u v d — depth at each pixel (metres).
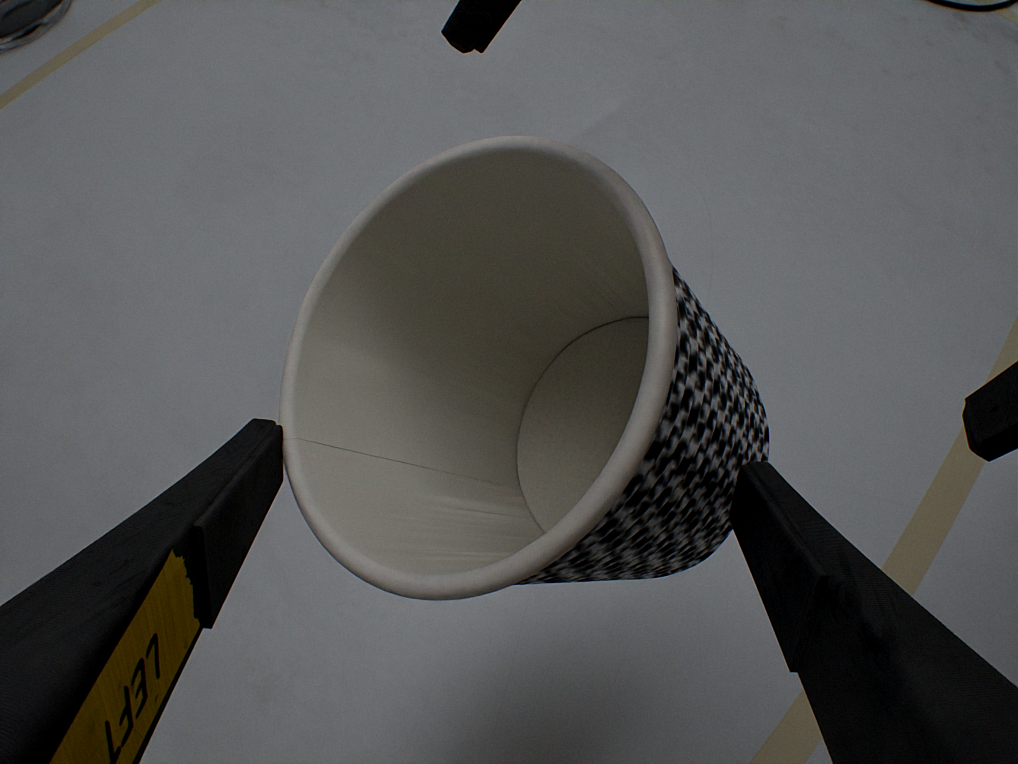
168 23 0.408
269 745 0.224
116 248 0.324
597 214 0.112
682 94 0.362
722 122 0.352
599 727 0.226
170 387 0.288
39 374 0.292
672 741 0.223
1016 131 0.354
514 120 0.354
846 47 0.383
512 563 0.087
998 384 0.103
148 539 0.075
